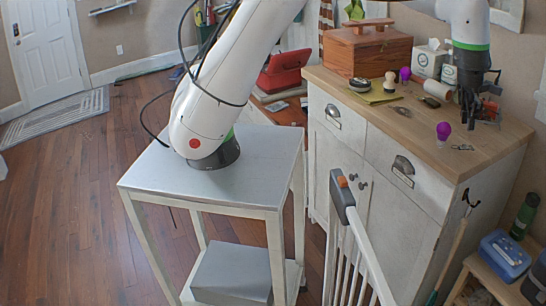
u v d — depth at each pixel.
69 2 3.159
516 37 0.927
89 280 1.562
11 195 2.149
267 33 0.594
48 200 2.104
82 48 3.531
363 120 1.167
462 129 0.976
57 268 1.607
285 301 1.024
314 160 1.609
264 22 0.579
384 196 1.189
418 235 1.061
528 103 0.967
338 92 1.215
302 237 1.307
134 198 0.899
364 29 1.354
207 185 0.869
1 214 1.958
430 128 0.985
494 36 1.015
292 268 1.386
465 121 0.871
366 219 1.328
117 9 3.528
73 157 2.560
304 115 1.925
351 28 1.365
